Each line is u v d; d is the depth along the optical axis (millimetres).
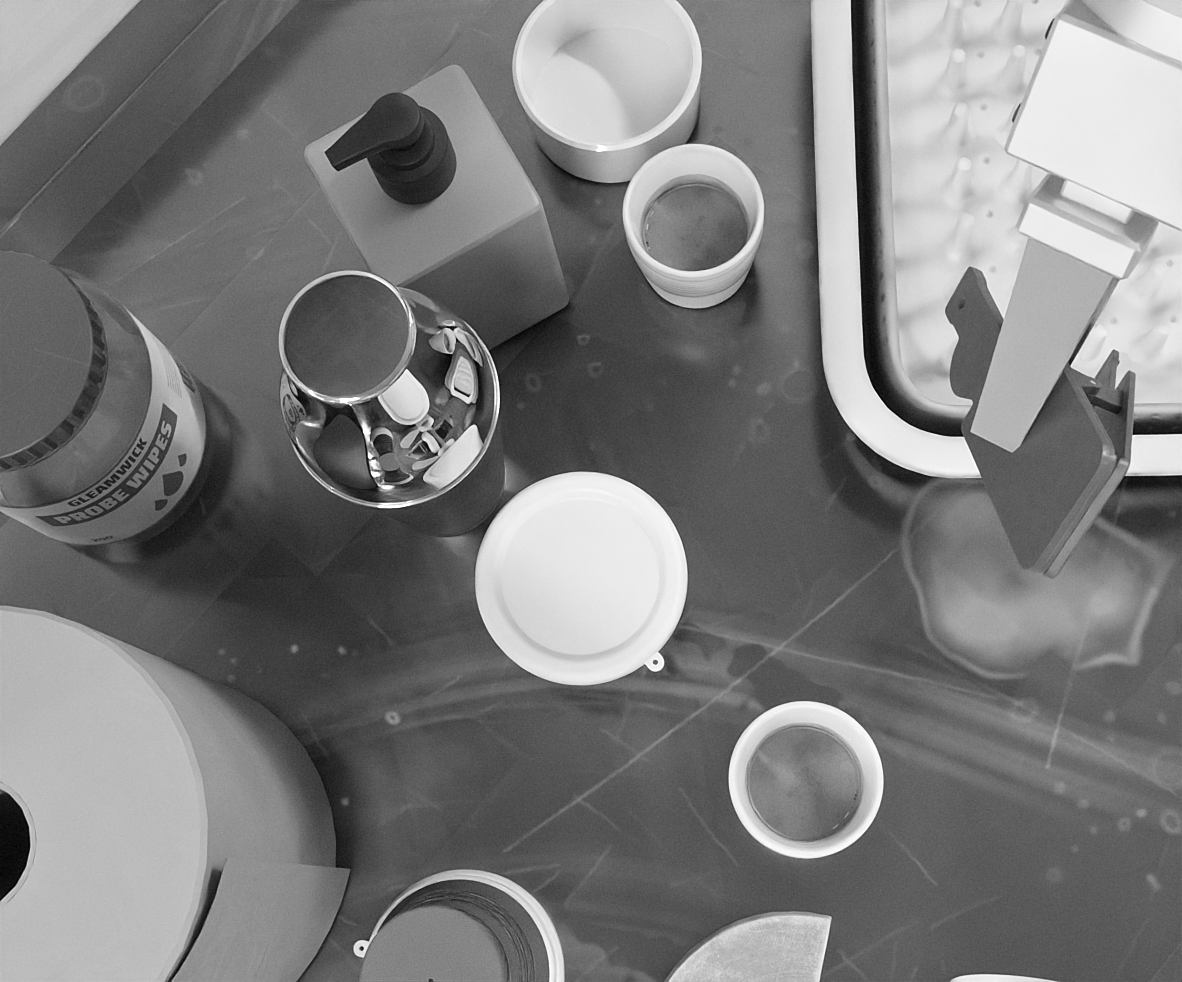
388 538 830
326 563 830
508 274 773
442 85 742
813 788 753
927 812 779
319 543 833
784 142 859
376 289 629
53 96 845
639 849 787
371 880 794
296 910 716
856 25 823
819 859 779
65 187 849
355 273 631
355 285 630
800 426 825
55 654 623
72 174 847
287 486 841
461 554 825
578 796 794
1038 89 476
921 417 767
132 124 858
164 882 601
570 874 787
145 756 612
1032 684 788
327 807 793
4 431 699
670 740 797
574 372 841
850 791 751
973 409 582
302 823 741
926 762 784
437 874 780
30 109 847
